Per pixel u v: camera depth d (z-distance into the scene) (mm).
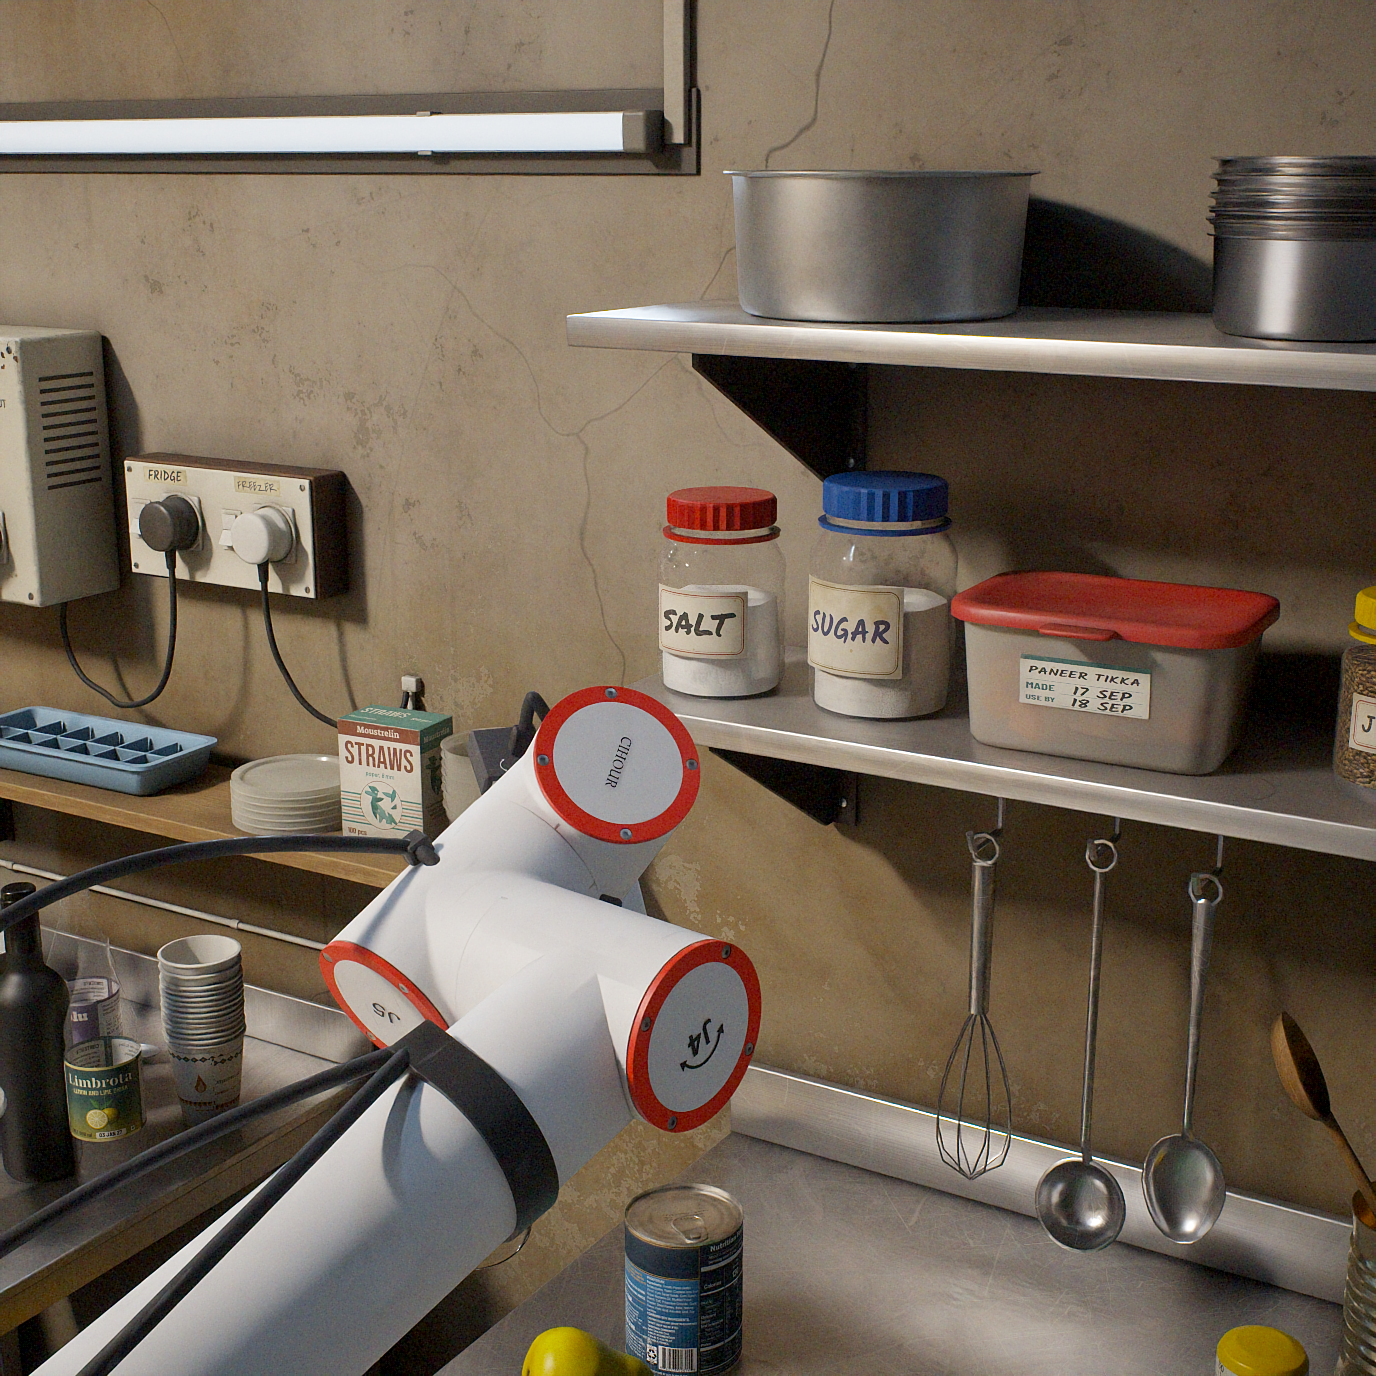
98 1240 1716
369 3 1747
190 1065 1877
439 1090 733
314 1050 2056
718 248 1620
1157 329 1280
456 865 866
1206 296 1421
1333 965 1482
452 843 879
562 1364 1348
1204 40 1382
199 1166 1832
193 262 1925
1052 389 1497
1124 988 1576
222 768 2030
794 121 1559
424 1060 743
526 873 869
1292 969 1499
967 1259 1584
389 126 1729
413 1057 744
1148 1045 1576
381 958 833
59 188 1997
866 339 1283
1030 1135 1640
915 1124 1687
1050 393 1498
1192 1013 1380
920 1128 1685
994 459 1534
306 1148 686
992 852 1611
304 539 1863
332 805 1843
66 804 1942
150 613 2065
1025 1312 1511
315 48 1790
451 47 1713
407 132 1719
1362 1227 1373
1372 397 1377
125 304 1985
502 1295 2017
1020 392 1511
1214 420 1438
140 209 1946
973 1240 1612
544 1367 1350
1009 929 1618
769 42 1555
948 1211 1656
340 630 1931
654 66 1613
